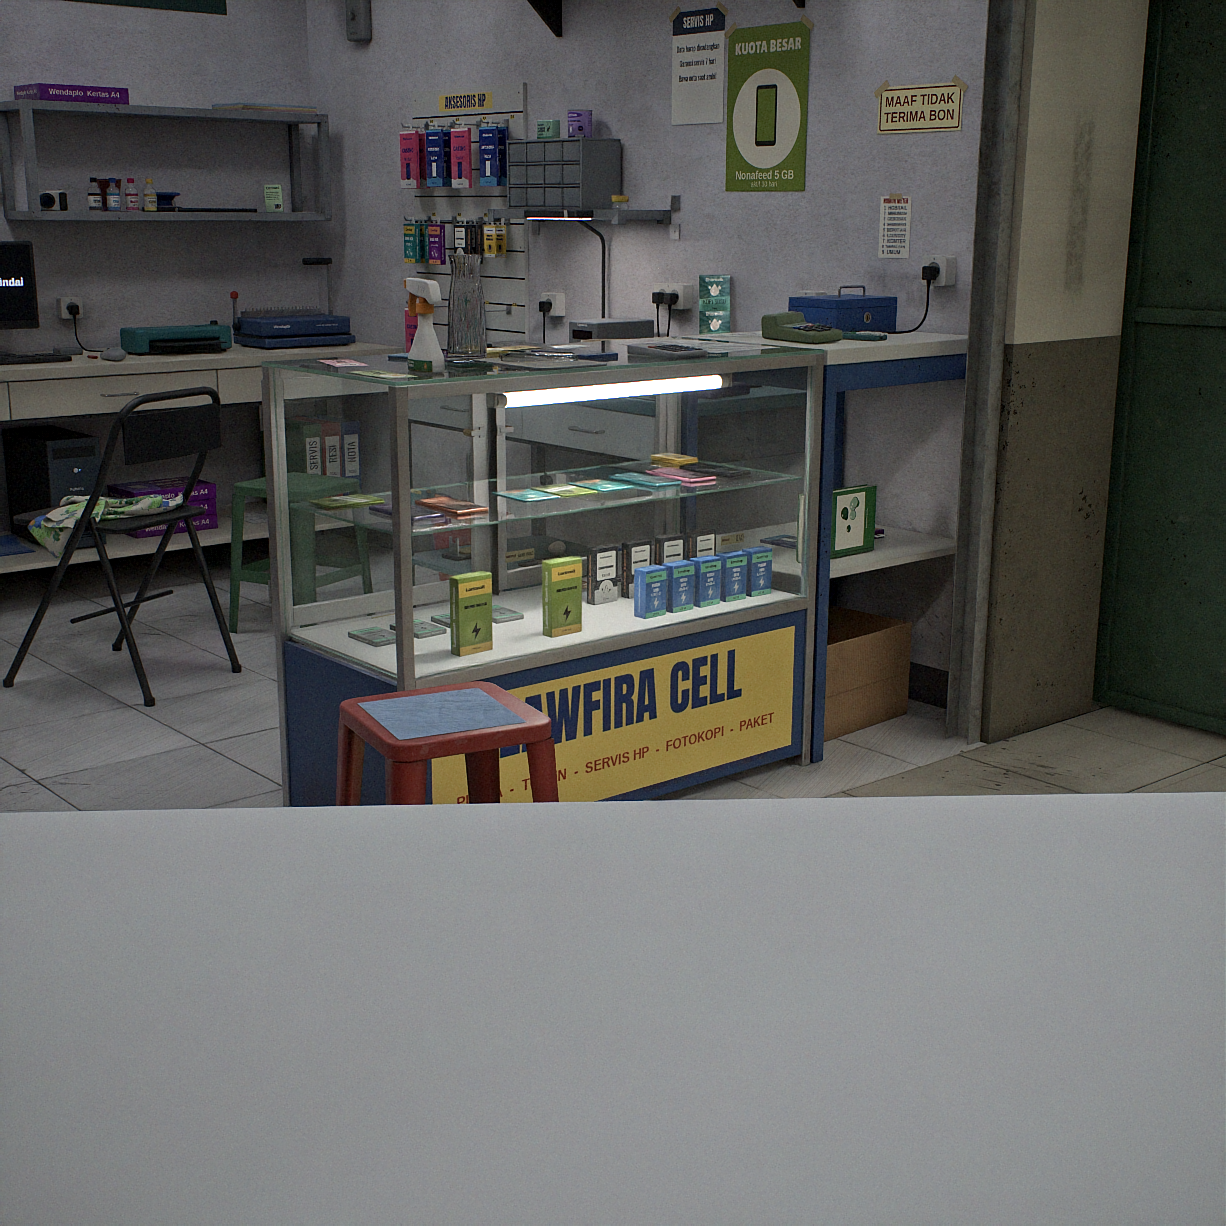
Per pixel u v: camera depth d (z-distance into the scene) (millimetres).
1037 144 3648
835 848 1027
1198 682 4035
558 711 3284
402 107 5675
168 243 5868
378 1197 665
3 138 5409
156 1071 761
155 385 5295
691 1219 651
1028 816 1082
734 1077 757
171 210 5741
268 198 5934
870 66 4108
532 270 5264
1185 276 3900
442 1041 788
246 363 5480
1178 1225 651
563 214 4636
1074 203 3775
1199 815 1086
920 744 3953
